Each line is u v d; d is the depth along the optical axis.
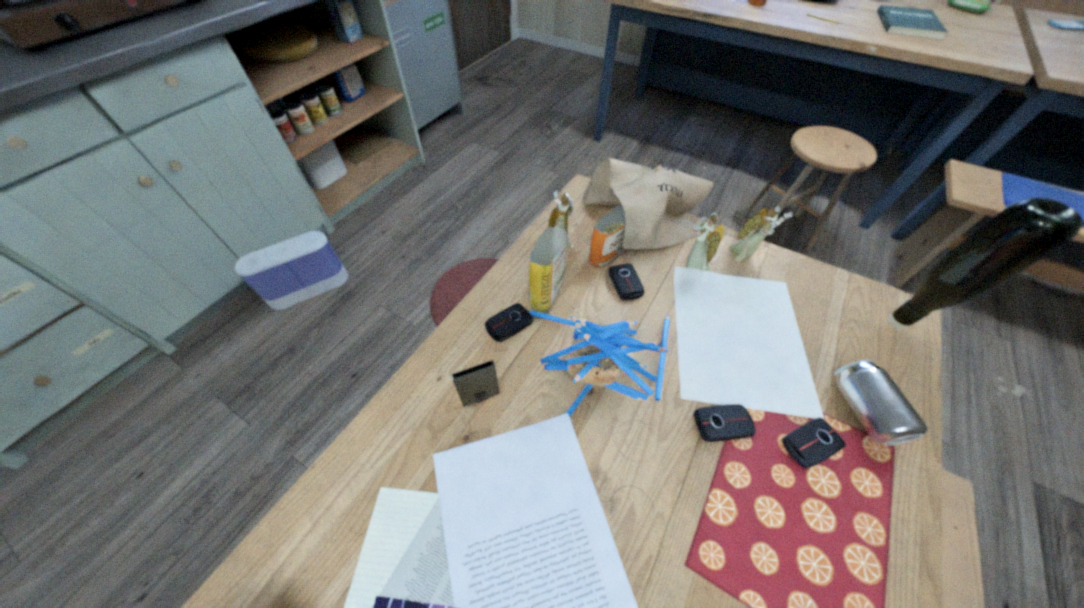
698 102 2.649
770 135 2.403
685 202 0.792
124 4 1.081
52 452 1.275
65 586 1.063
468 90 2.757
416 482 0.535
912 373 0.632
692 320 0.693
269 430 1.318
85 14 1.031
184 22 1.124
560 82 2.828
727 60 2.352
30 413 1.201
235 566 0.478
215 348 1.508
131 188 1.176
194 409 1.362
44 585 1.065
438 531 0.499
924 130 2.099
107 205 1.146
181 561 1.097
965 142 2.046
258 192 1.498
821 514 0.510
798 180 1.593
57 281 1.138
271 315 1.601
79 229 1.117
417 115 2.212
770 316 0.698
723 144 2.344
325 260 1.566
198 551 1.111
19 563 1.095
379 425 0.582
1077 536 1.130
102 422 1.335
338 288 1.685
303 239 1.535
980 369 1.449
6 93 0.889
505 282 0.748
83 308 1.205
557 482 0.533
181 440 1.298
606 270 0.765
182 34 1.097
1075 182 1.935
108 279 1.222
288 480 1.223
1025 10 1.619
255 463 1.254
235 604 0.456
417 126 2.248
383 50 1.782
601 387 0.618
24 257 1.050
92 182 1.099
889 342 0.667
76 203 1.089
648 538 0.495
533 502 0.517
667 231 0.781
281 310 1.616
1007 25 1.521
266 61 1.563
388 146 2.164
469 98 2.688
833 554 0.484
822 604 0.455
